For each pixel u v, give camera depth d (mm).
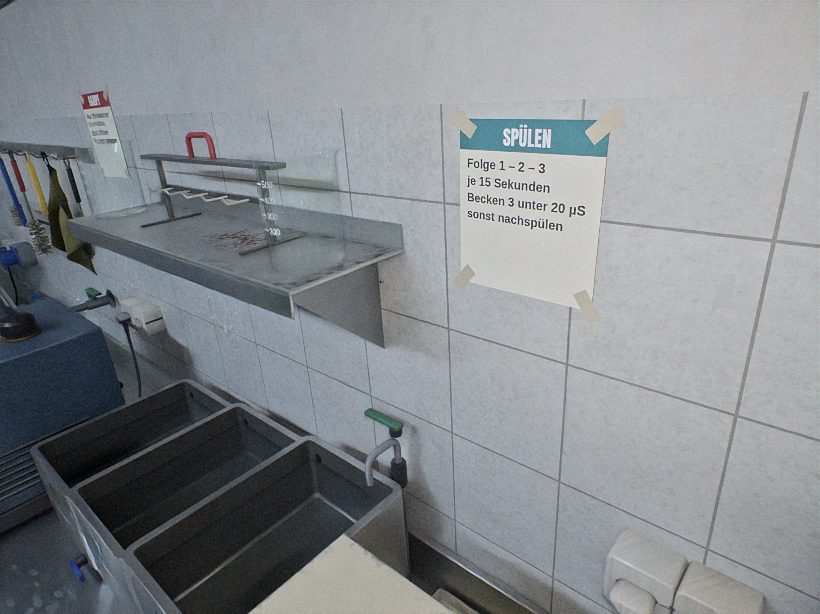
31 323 977
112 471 820
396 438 768
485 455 654
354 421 829
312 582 505
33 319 983
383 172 610
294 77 657
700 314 428
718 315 419
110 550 672
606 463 538
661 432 486
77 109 1159
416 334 665
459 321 608
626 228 445
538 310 531
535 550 651
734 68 360
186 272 654
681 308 436
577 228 472
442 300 615
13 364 909
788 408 408
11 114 1494
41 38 1161
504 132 489
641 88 402
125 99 987
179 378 1295
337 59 599
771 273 385
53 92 1221
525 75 459
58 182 1344
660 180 415
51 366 954
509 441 618
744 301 403
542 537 635
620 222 446
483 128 502
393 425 703
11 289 2286
